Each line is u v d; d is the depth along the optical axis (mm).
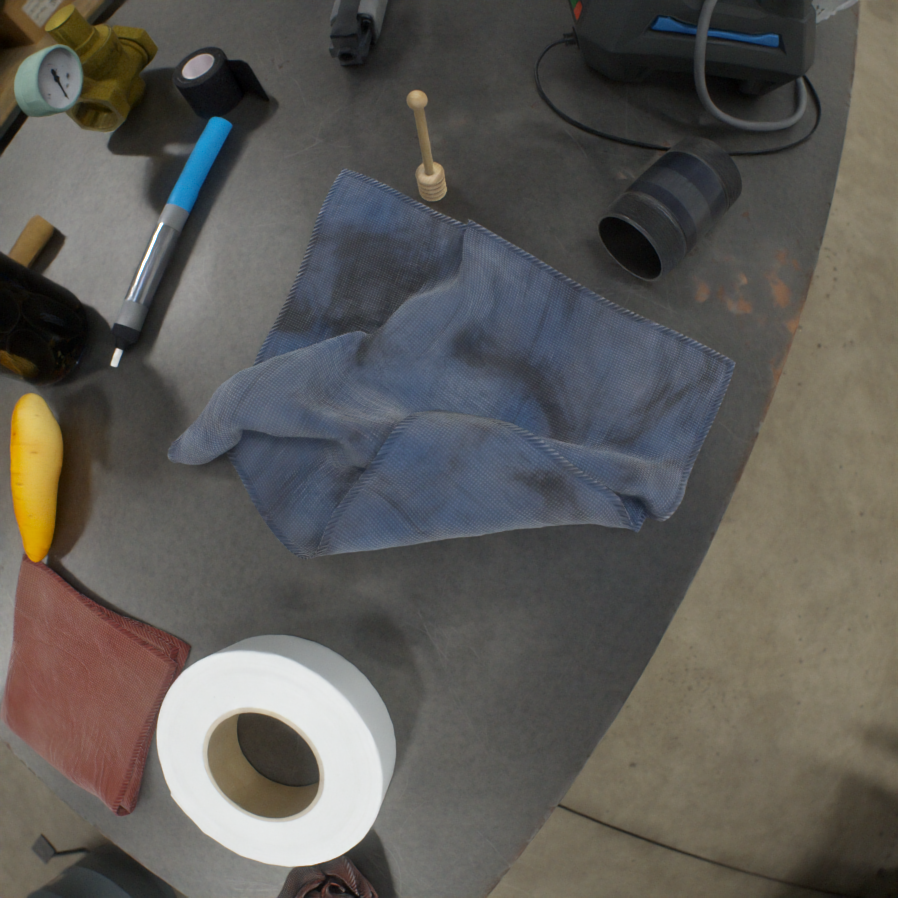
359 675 357
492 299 373
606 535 360
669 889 1076
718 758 1110
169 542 387
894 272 1180
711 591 1157
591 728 347
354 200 398
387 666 364
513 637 359
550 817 1133
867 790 1044
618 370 369
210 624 378
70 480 400
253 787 340
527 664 356
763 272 367
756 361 362
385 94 410
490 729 353
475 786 350
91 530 394
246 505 384
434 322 358
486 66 405
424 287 384
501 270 372
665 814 1106
